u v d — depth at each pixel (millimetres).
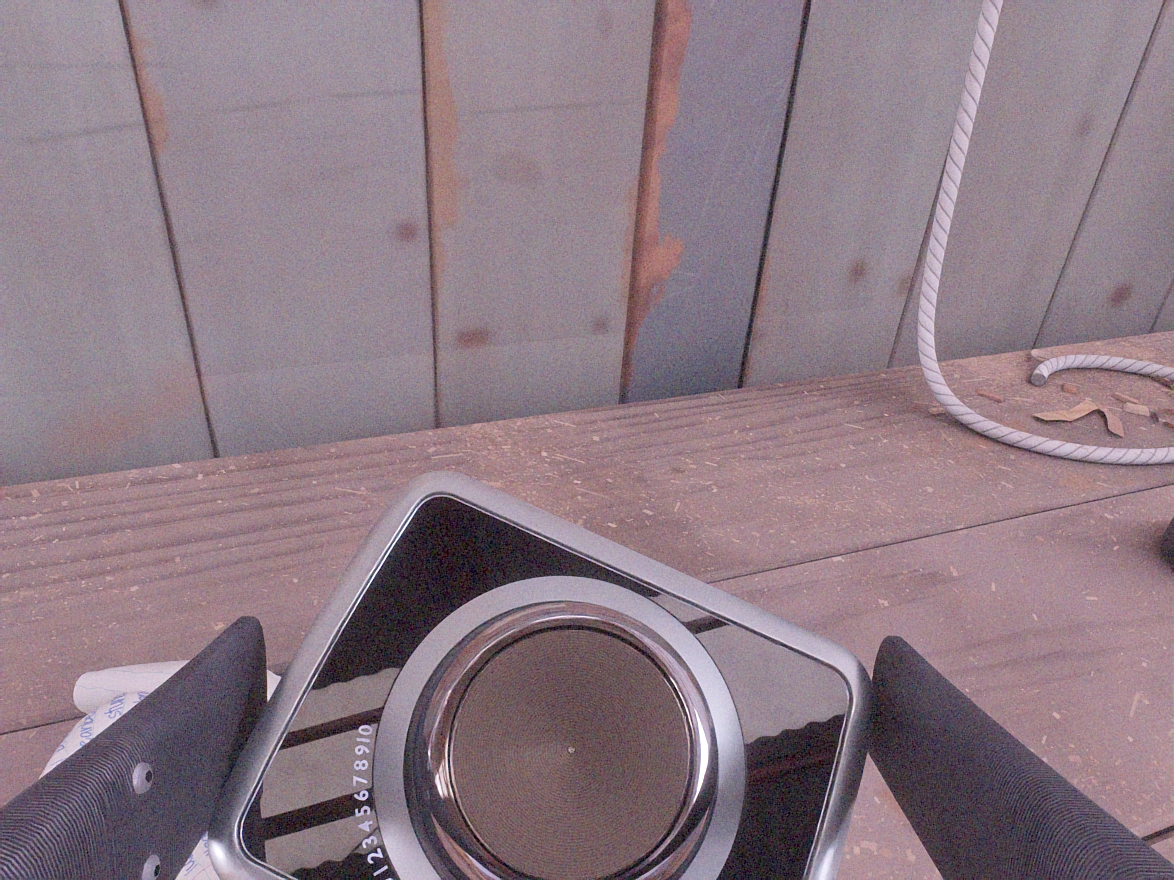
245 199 461
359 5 432
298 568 413
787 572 433
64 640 367
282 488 466
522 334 564
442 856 84
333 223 484
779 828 96
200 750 86
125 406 497
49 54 398
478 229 515
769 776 98
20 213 428
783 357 652
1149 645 404
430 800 82
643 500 477
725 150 543
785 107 543
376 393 550
